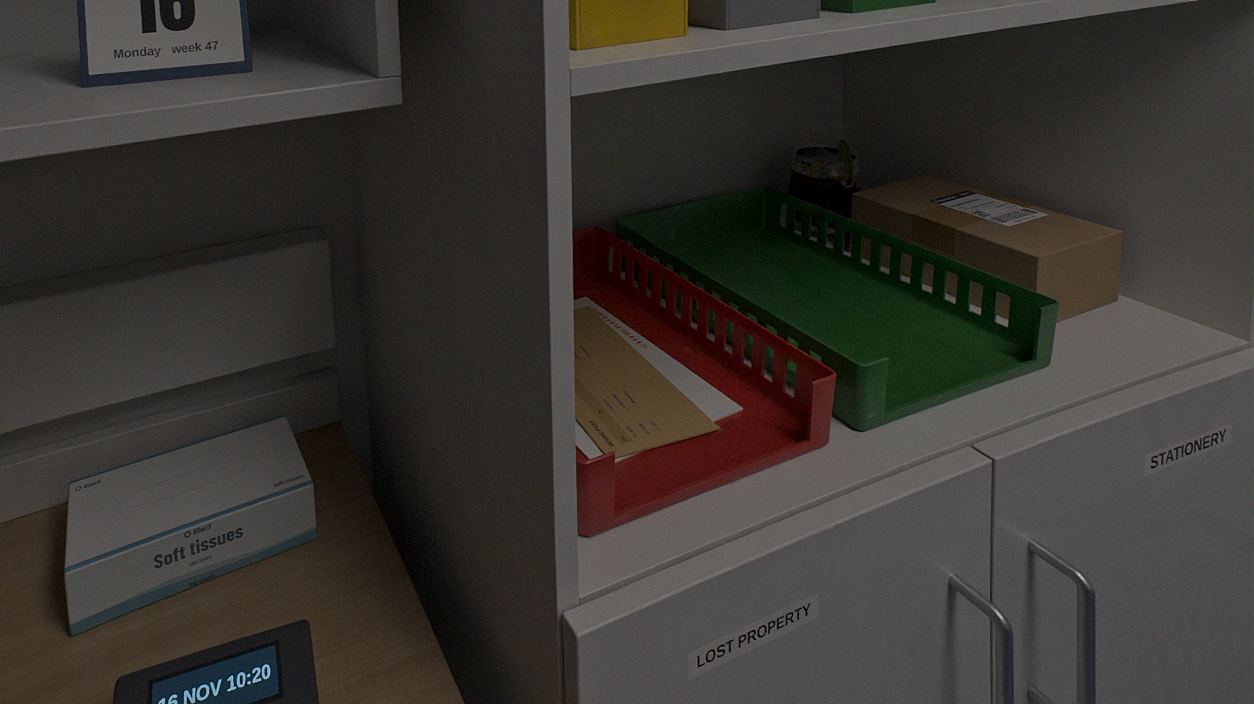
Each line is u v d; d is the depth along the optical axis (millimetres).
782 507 575
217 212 836
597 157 991
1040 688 673
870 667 594
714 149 1062
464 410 625
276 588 680
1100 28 840
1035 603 660
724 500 584
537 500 514
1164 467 704
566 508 496
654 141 1022
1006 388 701
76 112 497
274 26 833
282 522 712
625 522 565
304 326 838
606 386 714
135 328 772
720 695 539
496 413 564
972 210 888
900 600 598
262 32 815
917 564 601
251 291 811
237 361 815
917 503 593
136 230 807
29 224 769
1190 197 791
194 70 592
